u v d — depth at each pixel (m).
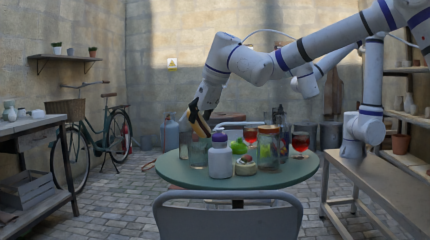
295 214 0.673
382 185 1.204
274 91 4.227
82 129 2.698
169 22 4.289
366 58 1.503
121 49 4.290
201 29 4.241
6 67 1.937
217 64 0.968
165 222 0.708
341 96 3.999
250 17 4.120
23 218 1.503
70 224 1.932
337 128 3.754
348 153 1.706
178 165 1.124
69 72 2.937
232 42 0.933
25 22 2.125
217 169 0.949
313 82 1.474
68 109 2.281
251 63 0.884
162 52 4.365
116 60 4.139
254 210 0.668
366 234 1.669
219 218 0.675
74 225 1.924
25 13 2.104
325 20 3.971
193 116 1.069
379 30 0.765
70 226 1.905
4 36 1.868
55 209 1.796
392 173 1.343
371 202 2.149
